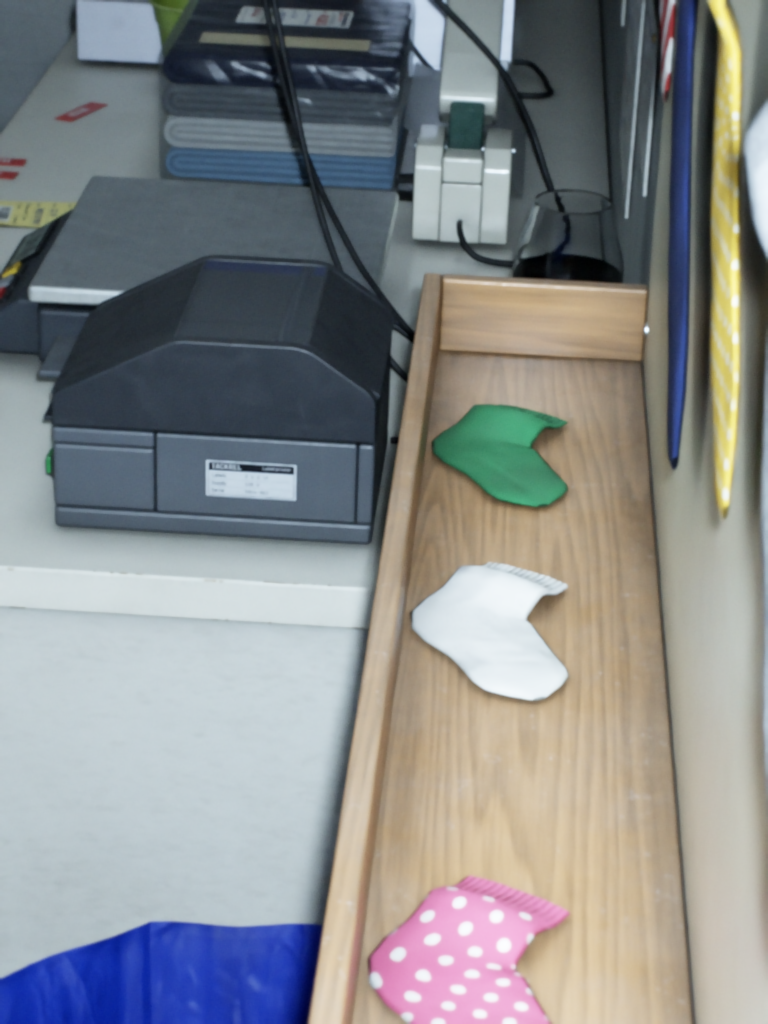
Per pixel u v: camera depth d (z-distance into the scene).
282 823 1.956
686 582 1.122
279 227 2.323
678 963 0.990
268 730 1.921
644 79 2.084
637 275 2.098
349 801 0.998
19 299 2.200
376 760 1.030
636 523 1.364
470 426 1.461
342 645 1.884
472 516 1.365
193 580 1.857
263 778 1.940
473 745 1.140
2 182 2.714
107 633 1.893
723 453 0.835
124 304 2.009
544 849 1.062
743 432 0.900
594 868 1.050
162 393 1.863
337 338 1.899
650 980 0.979
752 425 0.869
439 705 1.172
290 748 1.926
